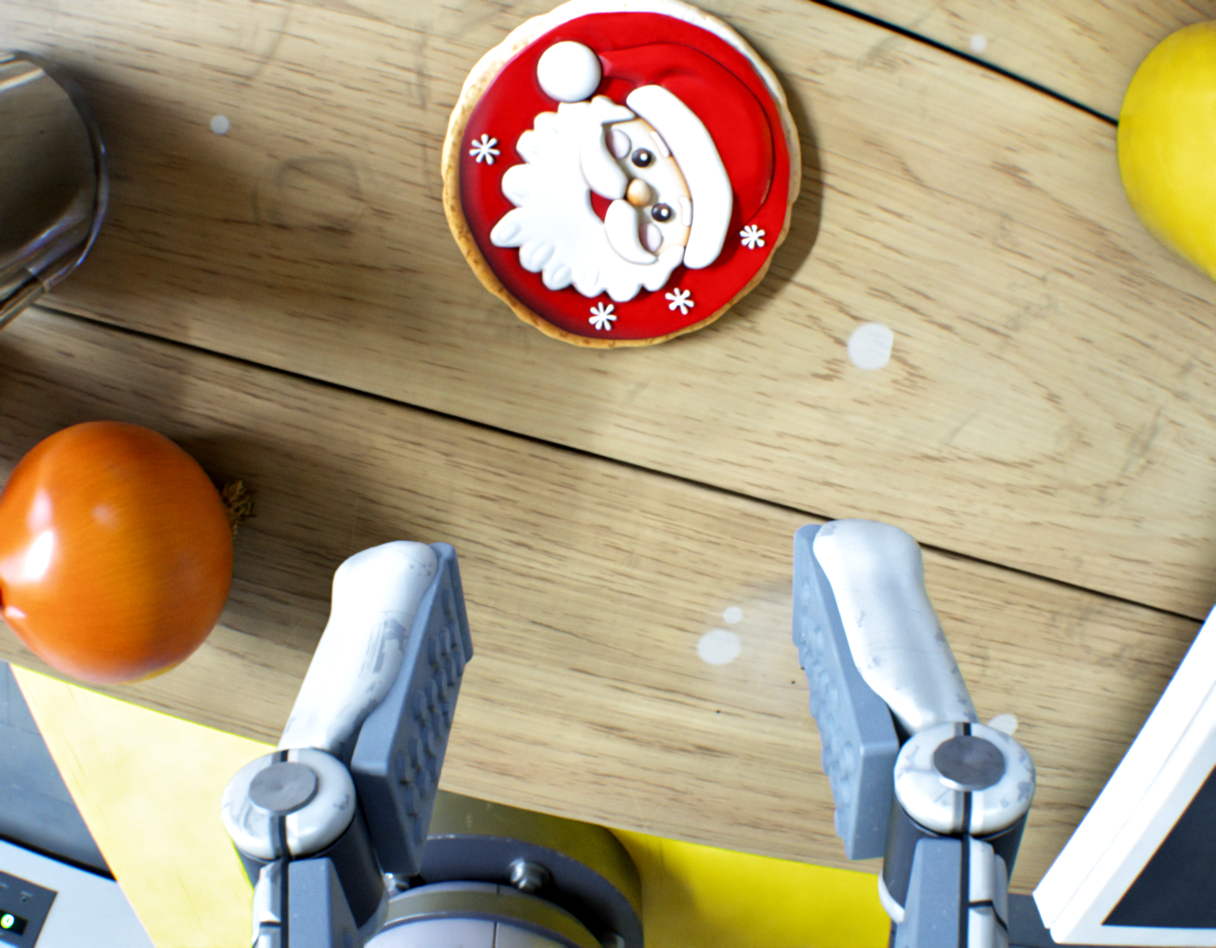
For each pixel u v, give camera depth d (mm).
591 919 638
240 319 320
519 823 620
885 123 295
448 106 293
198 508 301
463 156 289
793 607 123
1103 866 371
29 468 287
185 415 334
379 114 293
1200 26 267
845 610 106
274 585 363
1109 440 339
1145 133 271
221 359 328
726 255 301
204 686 383
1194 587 366
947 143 297
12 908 1444
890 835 89
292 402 333
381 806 94
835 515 352
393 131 296
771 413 335
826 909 701
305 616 369
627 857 665
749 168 286
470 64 287
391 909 589
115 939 1481
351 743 97
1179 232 267
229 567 316
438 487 346
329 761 92
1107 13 277
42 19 275
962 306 319
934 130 295
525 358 327
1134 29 279
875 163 300
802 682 382
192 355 326
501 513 351
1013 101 290
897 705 93
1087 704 390
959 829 81
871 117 294
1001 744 87
